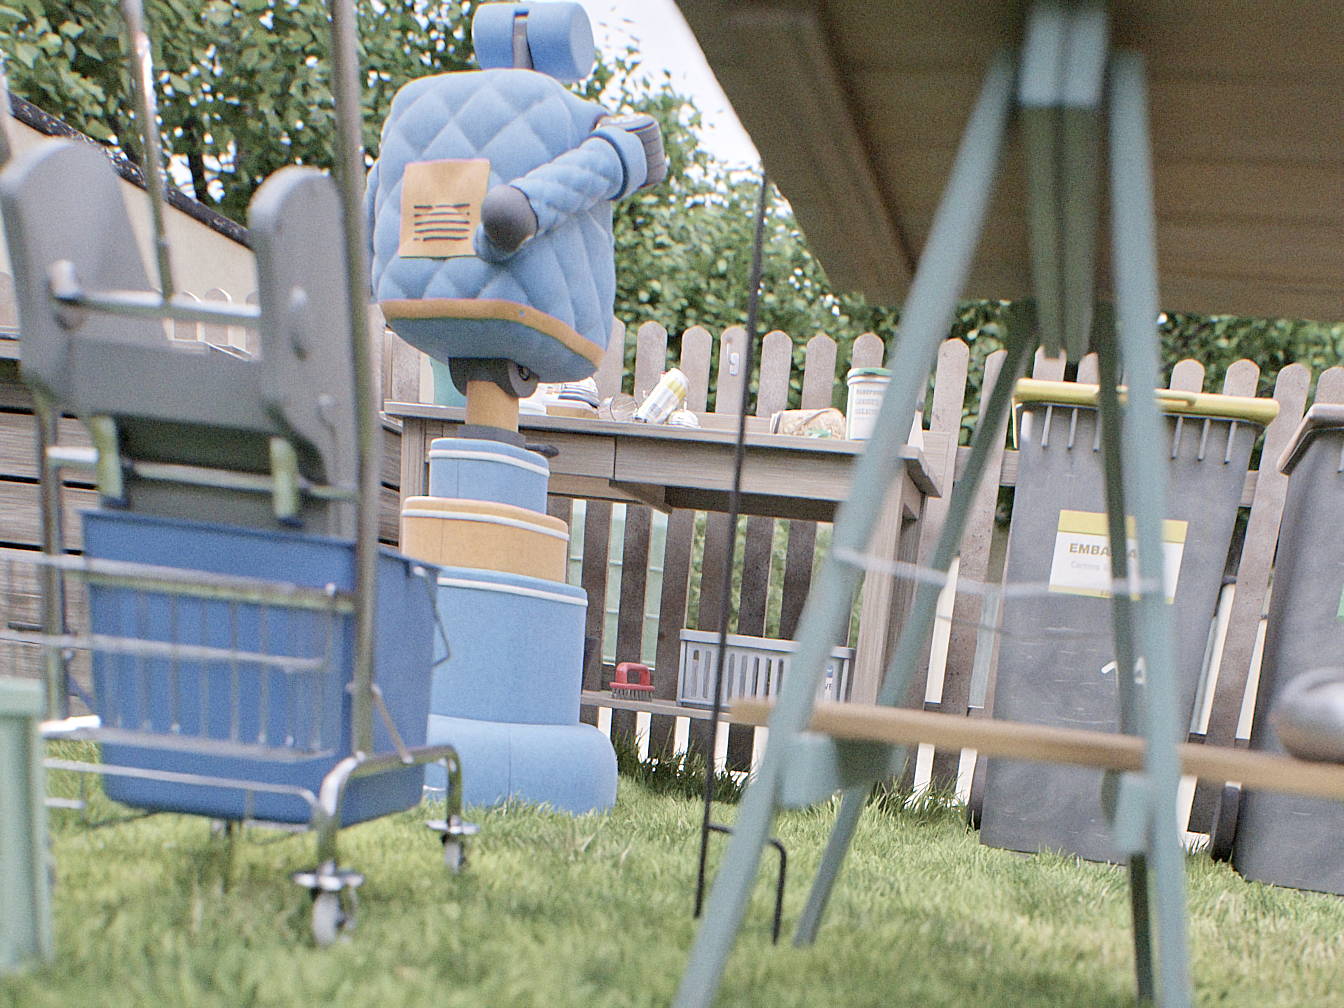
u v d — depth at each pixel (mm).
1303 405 2912
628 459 2699
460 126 2162
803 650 901
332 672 1294
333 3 1048
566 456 2720
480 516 2315
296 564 1259
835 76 858
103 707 1306
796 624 3260
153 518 1242
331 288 1199
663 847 2127
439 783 2310
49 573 1251
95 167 1159
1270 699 2503
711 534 3251
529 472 2402
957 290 861
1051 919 1852
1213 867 2632
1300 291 1219
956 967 1506
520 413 2696
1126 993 1416
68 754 2438
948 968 1418
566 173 2114
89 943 1168
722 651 1444
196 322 1136
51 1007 916
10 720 989
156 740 1228
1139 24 783
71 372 1158
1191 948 1743
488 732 2322
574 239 2219
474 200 2159
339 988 1096
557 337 2266
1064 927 1795
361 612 1258
